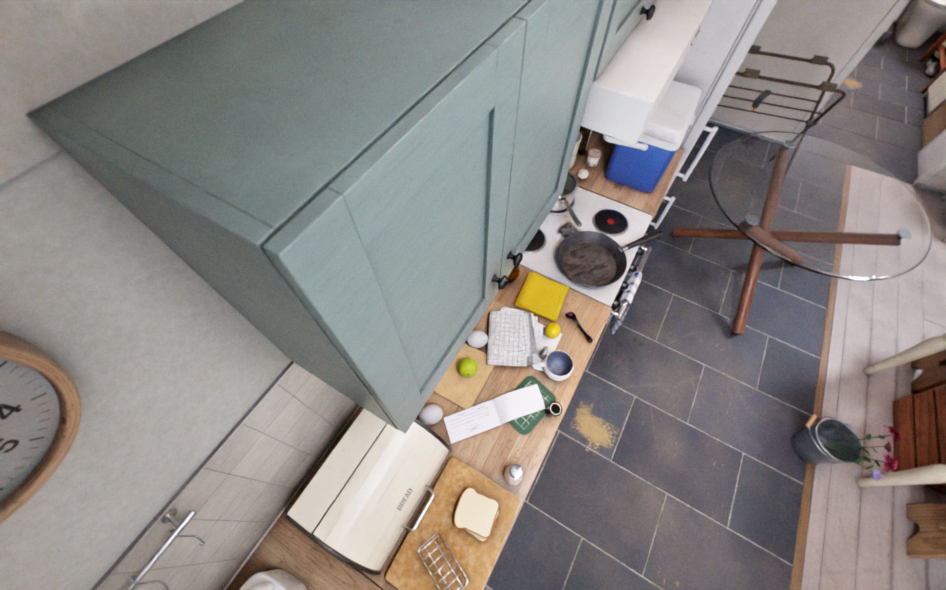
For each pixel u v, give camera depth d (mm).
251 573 1097
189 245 435
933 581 1820
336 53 419
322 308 355
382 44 429
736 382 2316
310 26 449
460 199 542
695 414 2218
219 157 333
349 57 415
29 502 524
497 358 1401
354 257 364
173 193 311
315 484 1050
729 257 2794
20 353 405
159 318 571
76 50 376
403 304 529
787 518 1952
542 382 1385
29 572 568
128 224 482
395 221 416
